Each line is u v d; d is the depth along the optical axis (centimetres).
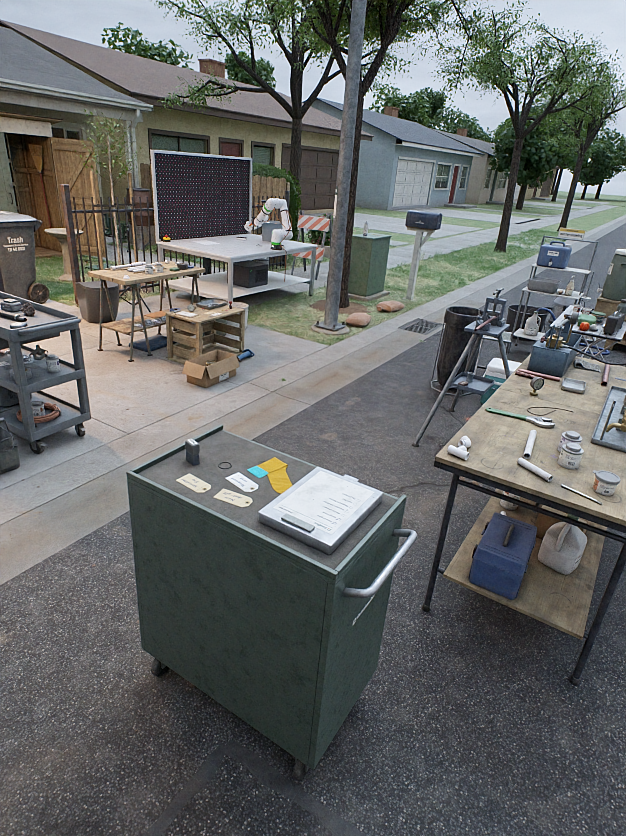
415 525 307.5
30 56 1111.0
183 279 744.8
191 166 714.8
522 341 670.9
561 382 290.9
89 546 271.9
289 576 143.9
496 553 218.1
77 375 347.5
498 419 240.7
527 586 229.6
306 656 151.2
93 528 284.8
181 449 187.4
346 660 164.3
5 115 795.8
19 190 919.8
